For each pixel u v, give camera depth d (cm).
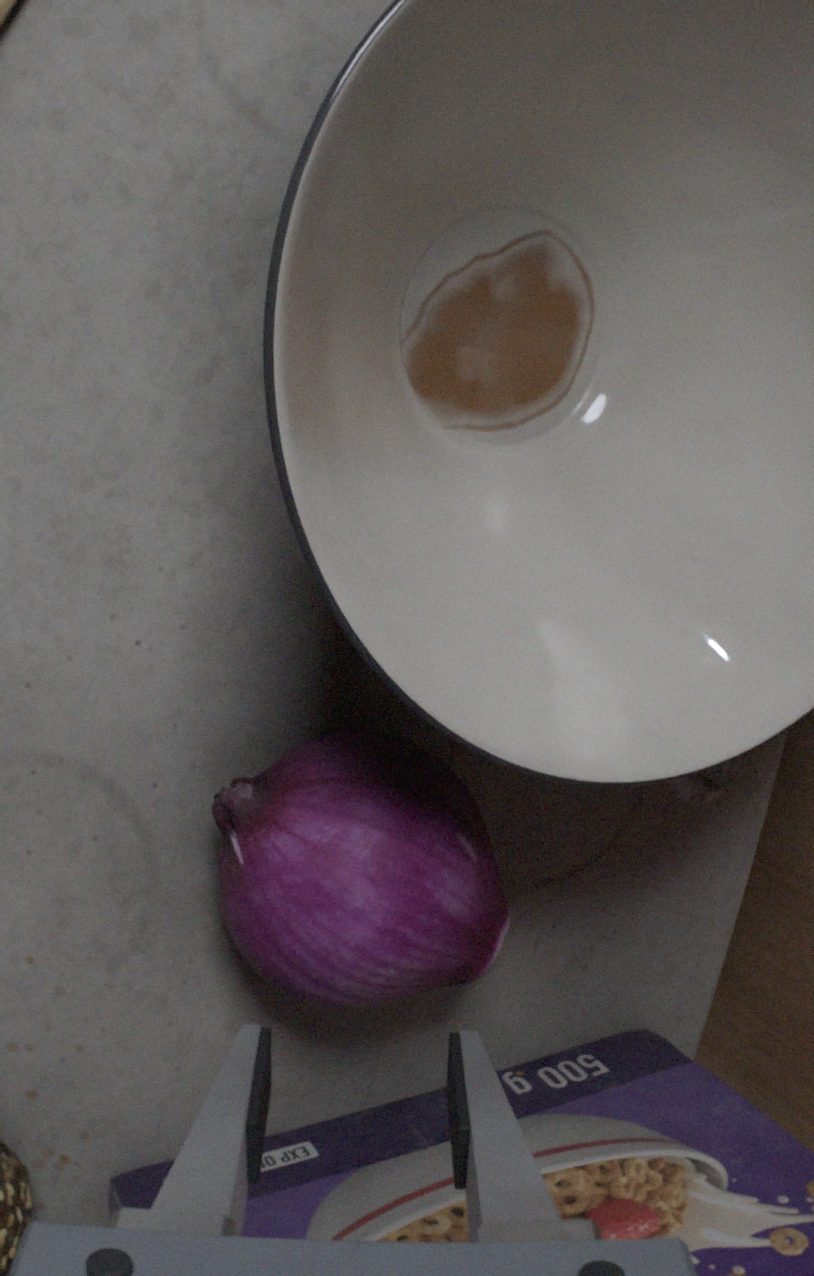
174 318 29.6
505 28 25.2
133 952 33.1
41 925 31.7
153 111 28.1
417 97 25.1
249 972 34.9
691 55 27.9
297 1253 15.7
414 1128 36.9
